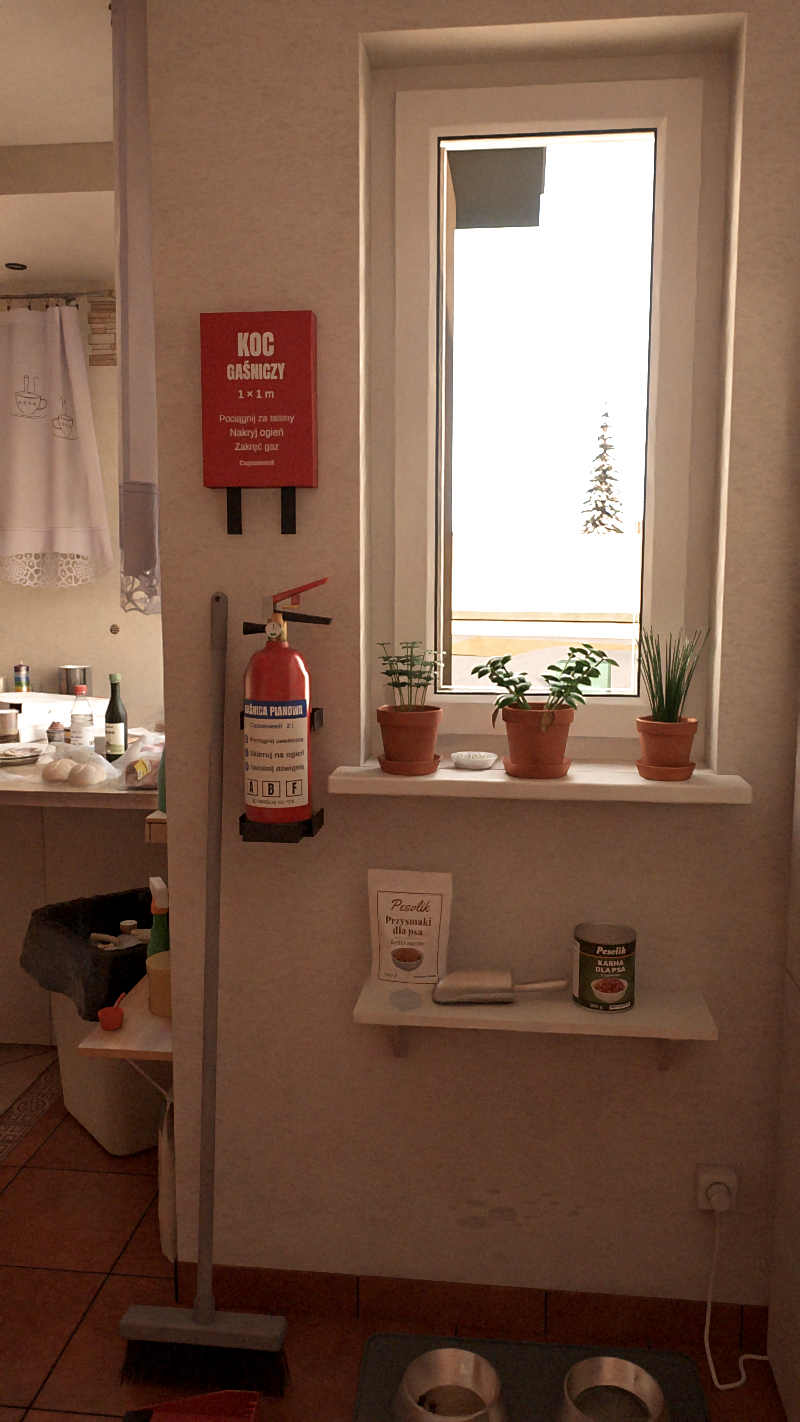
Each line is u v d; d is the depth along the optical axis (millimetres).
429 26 1631
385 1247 1889
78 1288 1983
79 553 4392
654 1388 1668
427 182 1757
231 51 1668
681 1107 1798
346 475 1729
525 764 1683
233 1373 1714
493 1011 1678
